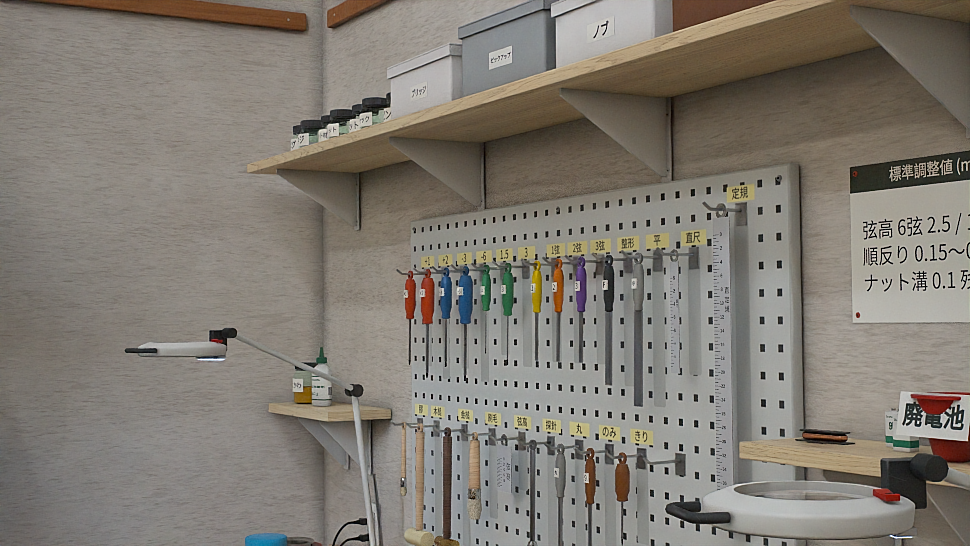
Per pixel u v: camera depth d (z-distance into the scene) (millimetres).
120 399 3051
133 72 3095
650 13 1788
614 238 2184
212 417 3160
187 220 3148
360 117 2705
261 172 3107
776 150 1882
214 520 3153
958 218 1600
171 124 3137
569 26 1968
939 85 1544
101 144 3051
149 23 3119
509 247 2479
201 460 3142
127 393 3059
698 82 1960
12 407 2929
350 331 3170
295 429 3266
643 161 2069
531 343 2407
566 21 1975
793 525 971
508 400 2475
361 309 3116
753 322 1885
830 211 1788
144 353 2444
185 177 3149
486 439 2545
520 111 2221
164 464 3097
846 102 1765
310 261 3304
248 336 3214
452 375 2668
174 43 3148
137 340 3076
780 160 1875
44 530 2953
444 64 2306
